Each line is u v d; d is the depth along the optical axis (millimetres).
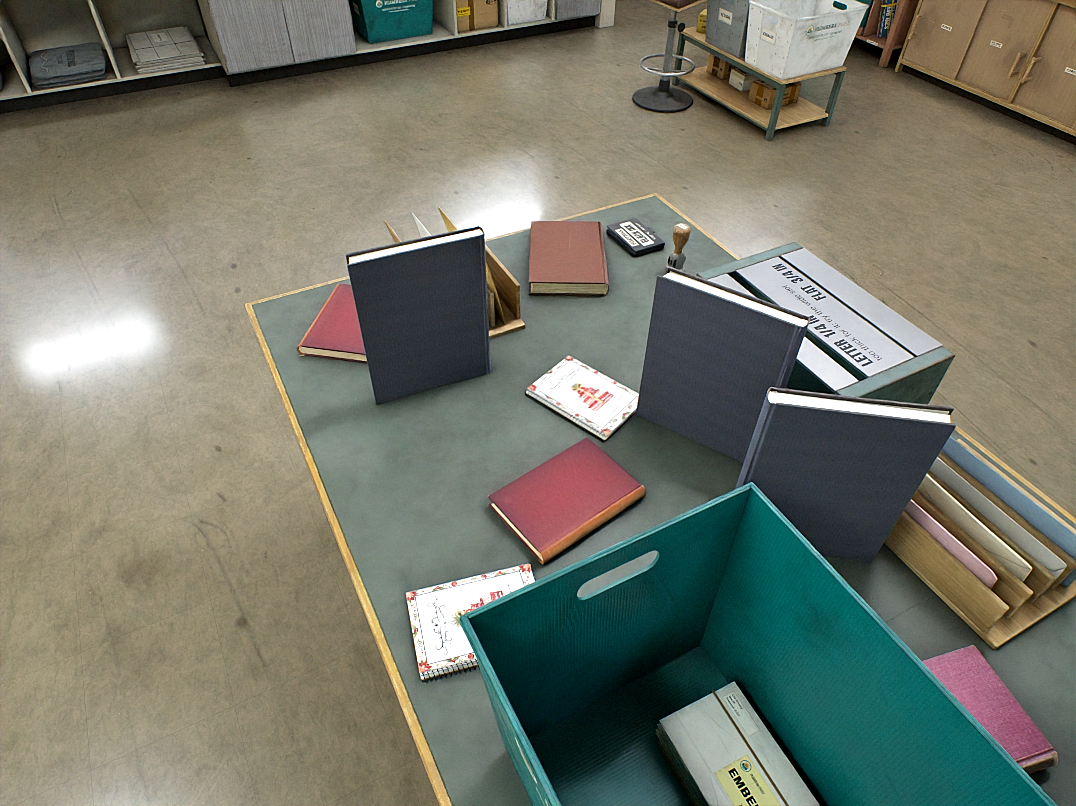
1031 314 2748
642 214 1697
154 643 1765
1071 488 2143
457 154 3649
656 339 1096
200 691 1682
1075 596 983
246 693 1680
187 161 3565
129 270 2893
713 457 1158
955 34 4128
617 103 4125
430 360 1219
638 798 794
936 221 3230
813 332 1104
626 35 4950
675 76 4285
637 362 1321
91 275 2866
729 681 883
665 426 1201
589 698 855
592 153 3673
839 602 675
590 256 1509
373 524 1058
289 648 1760
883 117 4026
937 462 1026
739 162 3619
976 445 1184
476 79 4359
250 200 3299
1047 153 3727
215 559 1937
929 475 1045
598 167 3565
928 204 3338
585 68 4506
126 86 4132
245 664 1730
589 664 803
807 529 990
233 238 3070
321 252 3000
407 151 3667
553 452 1162
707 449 1170
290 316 1407
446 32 4659
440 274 1111
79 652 1747
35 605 1835
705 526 746
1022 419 2347
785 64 3529
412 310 1135
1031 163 3645
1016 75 3928
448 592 969
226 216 3197
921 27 4291
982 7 3952
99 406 2345
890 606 971
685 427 1176
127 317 2677
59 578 1891
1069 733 854
